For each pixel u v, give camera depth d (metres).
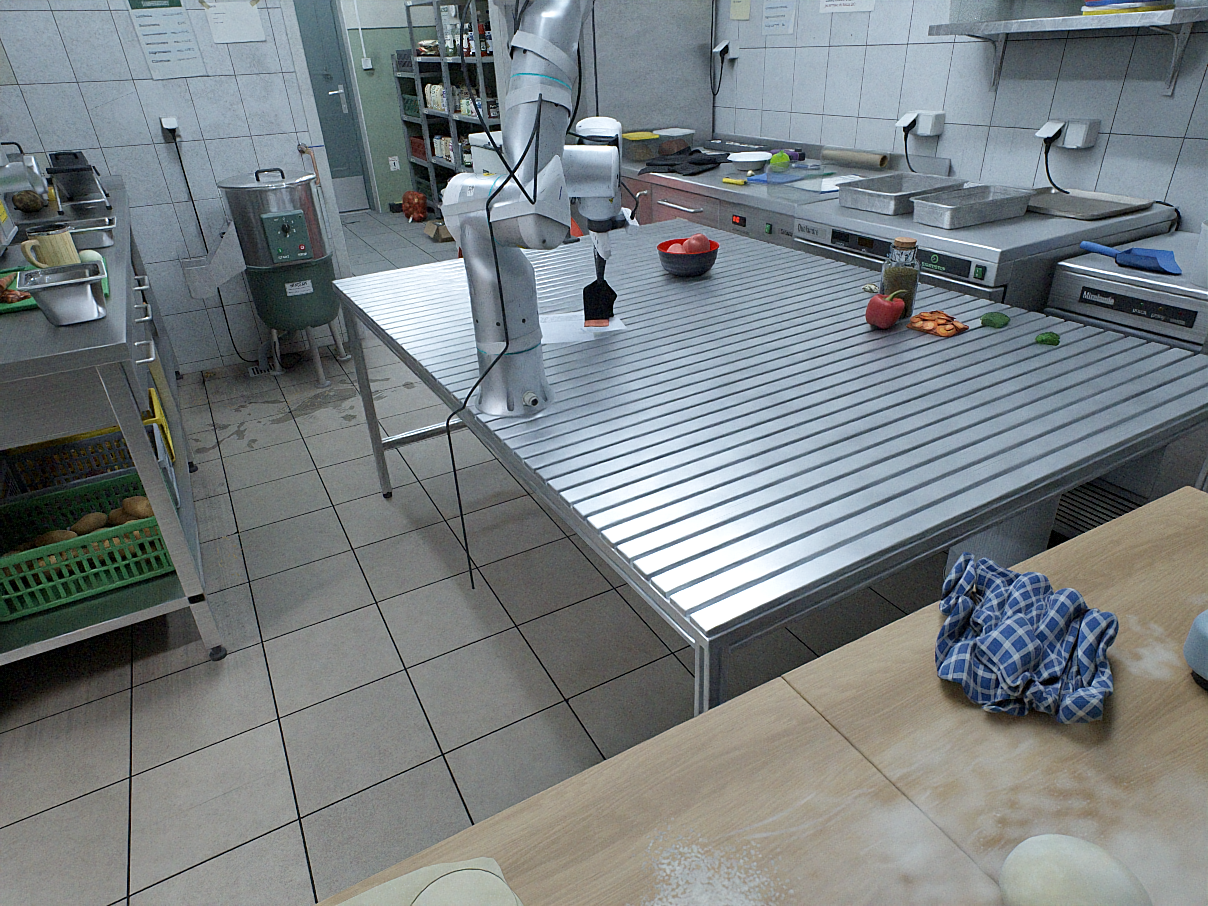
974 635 0.722
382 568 2.358
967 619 0.740
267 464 2.990
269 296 3.443
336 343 3.891
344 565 2.381
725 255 2.414
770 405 1.449
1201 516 0.894
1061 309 2.049
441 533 2.510
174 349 3.816
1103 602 0.773
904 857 0.550
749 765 0.622
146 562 2.034
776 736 0.646
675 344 1.753
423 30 6.930
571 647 2.011
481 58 5.181
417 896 0.539
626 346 1.760
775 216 2.660
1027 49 2.467
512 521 2.551
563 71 1.260
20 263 2.280
